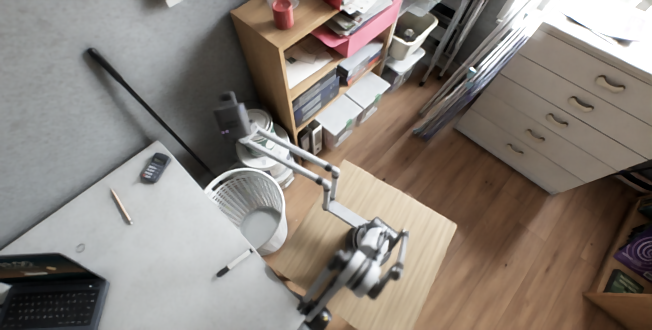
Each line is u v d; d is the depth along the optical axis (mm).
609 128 1270
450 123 2037
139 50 876
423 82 2145
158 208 1007
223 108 533
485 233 1683
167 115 1123
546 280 1567
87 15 721
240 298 877
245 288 889
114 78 847
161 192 1034
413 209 987
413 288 874
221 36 1068
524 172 1816
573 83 1255
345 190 1019
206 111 1273
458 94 1545
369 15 1226
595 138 1342
